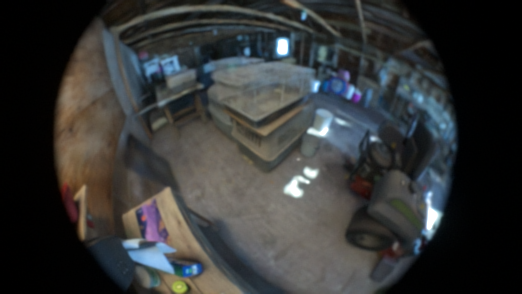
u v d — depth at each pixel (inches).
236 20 109.55
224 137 79.37
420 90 50.94
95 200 6.18
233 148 72.00
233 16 93.08
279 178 56.69
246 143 55.31
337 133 80.43
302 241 33.88
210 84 155.97
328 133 80.54
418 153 14.06
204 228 29.74
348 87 115.04
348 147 69.32
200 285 6.88
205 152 69.77
